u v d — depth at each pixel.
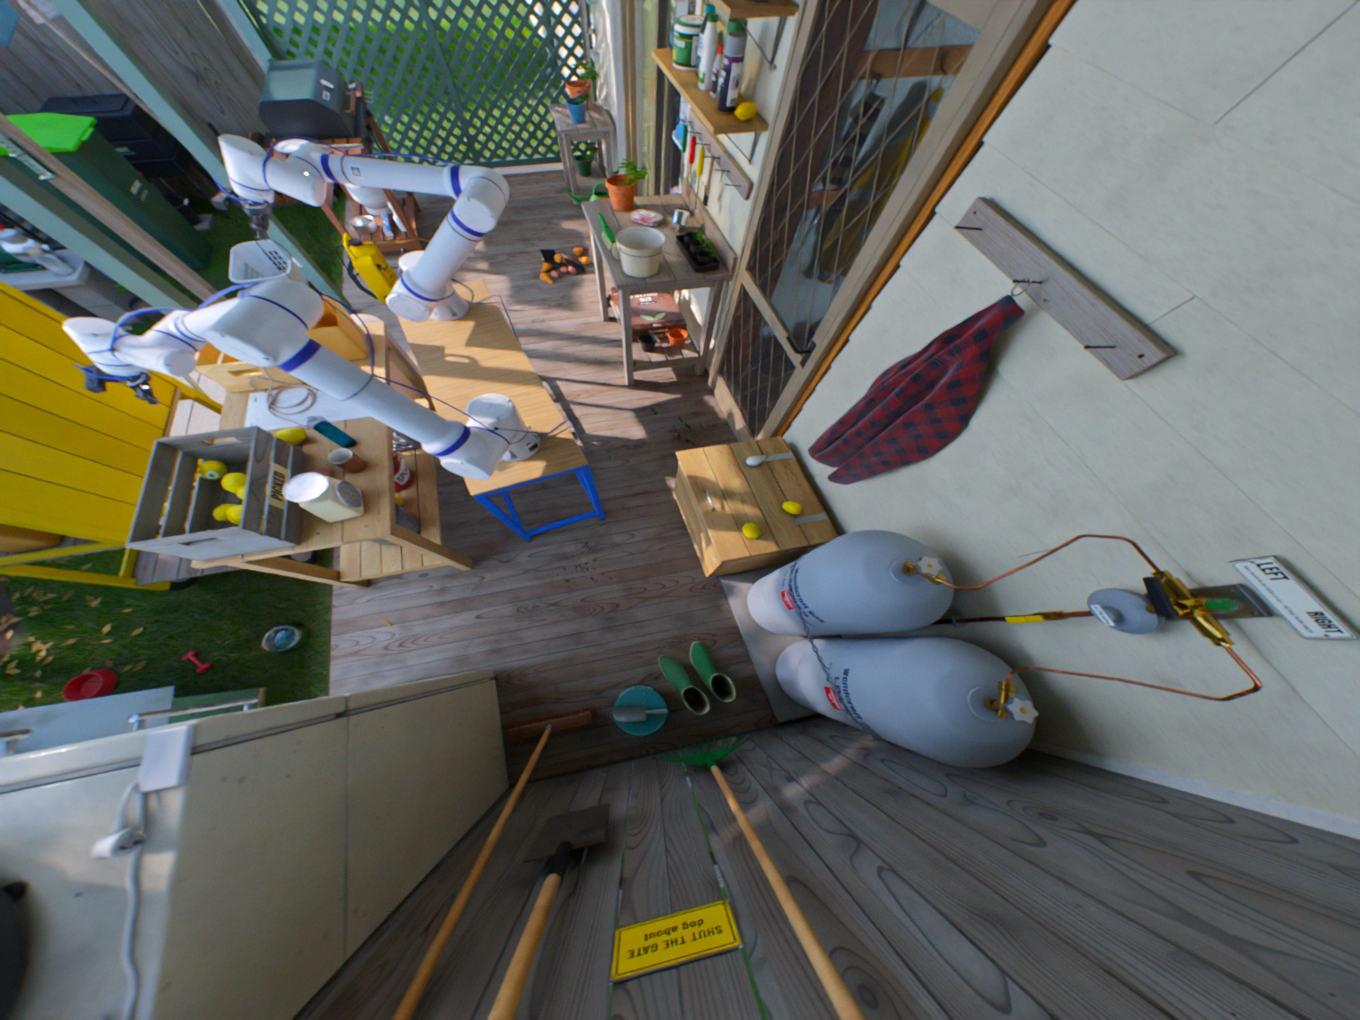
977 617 1.185
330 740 0.913
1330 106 0.493
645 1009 0.578
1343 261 0.516
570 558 2.272
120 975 0.533
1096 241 0.735
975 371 0.955
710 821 1.103
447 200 3.842
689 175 2.291
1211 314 0.633
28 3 2.133
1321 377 0.549
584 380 2.864
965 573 1.227
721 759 1.599
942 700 0.969
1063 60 0.712
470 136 3.739
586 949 0.718
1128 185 0.674
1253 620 0.674
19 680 1.929
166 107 1.904
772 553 1.804
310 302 0.972
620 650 2.058
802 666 1.592
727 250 2.037
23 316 1.335
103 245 1.419
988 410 1.011
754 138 1.595
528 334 3.059
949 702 0.964
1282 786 0.697
